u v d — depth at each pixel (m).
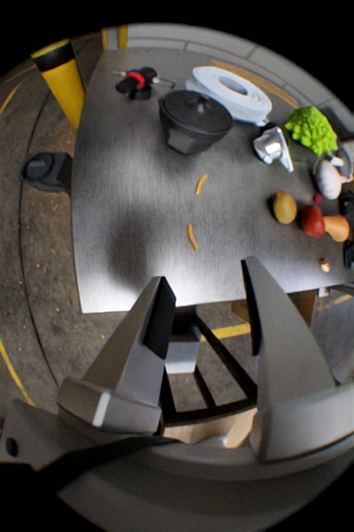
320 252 0.251
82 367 1.146
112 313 1.068
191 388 1.297
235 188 0.208
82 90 0.280
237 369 0.541
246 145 0.189
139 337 0.052
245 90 0.111
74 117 0.435
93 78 0.116
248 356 1.286
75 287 1.004
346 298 1.411
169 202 0.207
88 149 0.174
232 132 0.181
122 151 0.182
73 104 0.338
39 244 0.912
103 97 0.143
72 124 0.493
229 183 0.206
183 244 0.222
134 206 0.204
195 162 0.195
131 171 0.191
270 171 0.203
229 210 0.216
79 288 0.222
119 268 0.221
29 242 0.897
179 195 0.206
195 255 0.227
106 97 0.144
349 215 0.195
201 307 1.119
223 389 1.356
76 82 0.210
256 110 0.122
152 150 0.185
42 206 0.854
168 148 0.186
